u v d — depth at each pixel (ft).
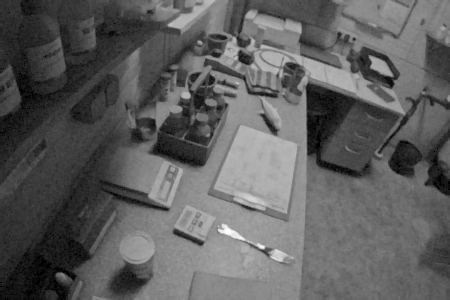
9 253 1.379
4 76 0.801
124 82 2.507
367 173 7.317
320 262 5.152
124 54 1.522
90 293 1.565
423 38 5.828
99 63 1.371
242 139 2.887
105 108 1.959
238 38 4.479
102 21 1.788
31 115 1.008
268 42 5.879
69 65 1.319
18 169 1.363
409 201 6.816
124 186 2.060
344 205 6.331
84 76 1.264
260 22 5.713
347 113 5.789
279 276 1.908
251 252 2.016
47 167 1.665
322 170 7.064
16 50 1.105
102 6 1.711
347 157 6.571
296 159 2.824
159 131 2.418
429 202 6.934
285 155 2.832
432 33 5.644
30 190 1.523
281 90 3.794
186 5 2.640
